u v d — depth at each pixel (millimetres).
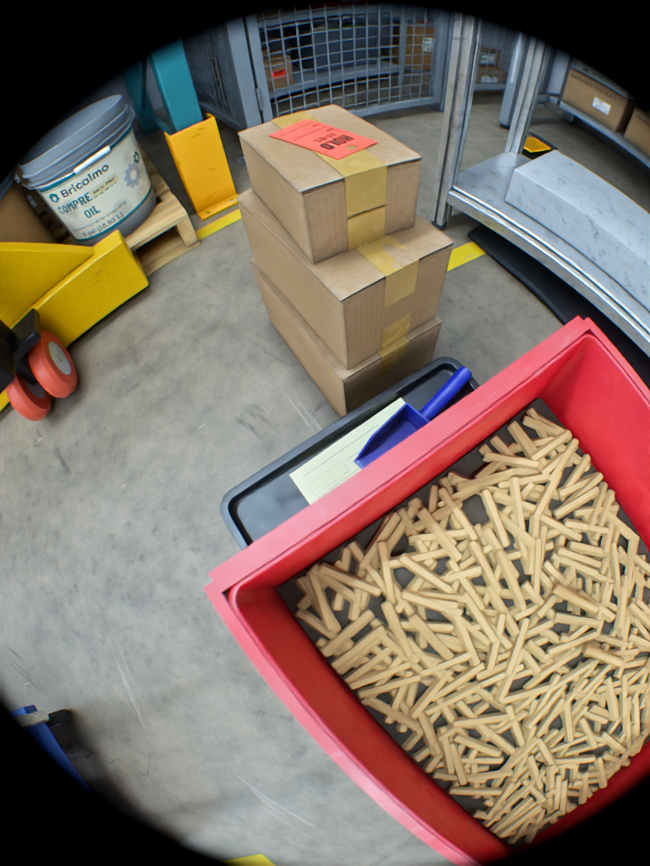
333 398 684
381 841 464
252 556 205
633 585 289
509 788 225
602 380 263
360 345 512
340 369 556
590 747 234
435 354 788
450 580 297
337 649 283
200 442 737
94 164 544
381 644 286
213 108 1040
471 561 300
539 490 319
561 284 841
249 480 548
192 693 581
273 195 397
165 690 580
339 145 343
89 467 723
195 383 778
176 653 607
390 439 575
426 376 608
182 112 641
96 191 609
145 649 606
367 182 340
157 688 580
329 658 283
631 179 1090
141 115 1116
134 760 514
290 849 452
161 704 569
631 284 648
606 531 301
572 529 304
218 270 878
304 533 209
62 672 571
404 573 304
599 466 321
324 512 213
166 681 586
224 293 852
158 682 585
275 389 768
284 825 480
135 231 794
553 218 688
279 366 784
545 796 220
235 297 846
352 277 413
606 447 299
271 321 799
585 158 1110
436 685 267
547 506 312
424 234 435
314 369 681
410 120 1143
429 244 429
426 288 489
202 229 936
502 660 275
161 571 657
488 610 289
